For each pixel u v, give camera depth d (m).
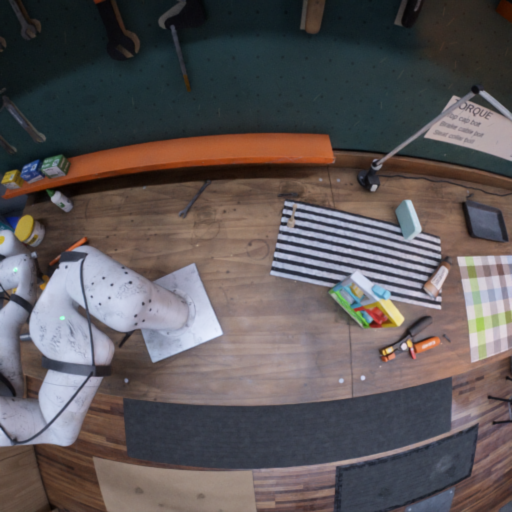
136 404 1.315
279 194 0.709
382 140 0.619
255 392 0.560
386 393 1.338
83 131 0.520
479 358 0.565
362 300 0.501
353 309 0.566
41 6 0.165
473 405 1.269
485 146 0.560
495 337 0.581
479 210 0.717
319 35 0.343
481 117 0.456
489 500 0.921
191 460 1.216
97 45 0.306
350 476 1.175
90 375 0.272
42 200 0.728
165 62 0.385
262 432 1.282
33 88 0.339
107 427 1.257
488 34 0.223
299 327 0.608
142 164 0.584
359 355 0.584
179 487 1.150
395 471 1.164
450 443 1.192
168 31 0.319
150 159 0.588
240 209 0.703
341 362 0.580
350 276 0.467
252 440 1.267
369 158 0.695
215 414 1.314
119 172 0.580
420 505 1.040
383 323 0.486
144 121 0.533
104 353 0.304
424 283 0.634
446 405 1.287
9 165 0.550
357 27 0.315
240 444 1.257
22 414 0.225
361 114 0.535
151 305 0.366
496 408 1.236
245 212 0.700
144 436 1.252
